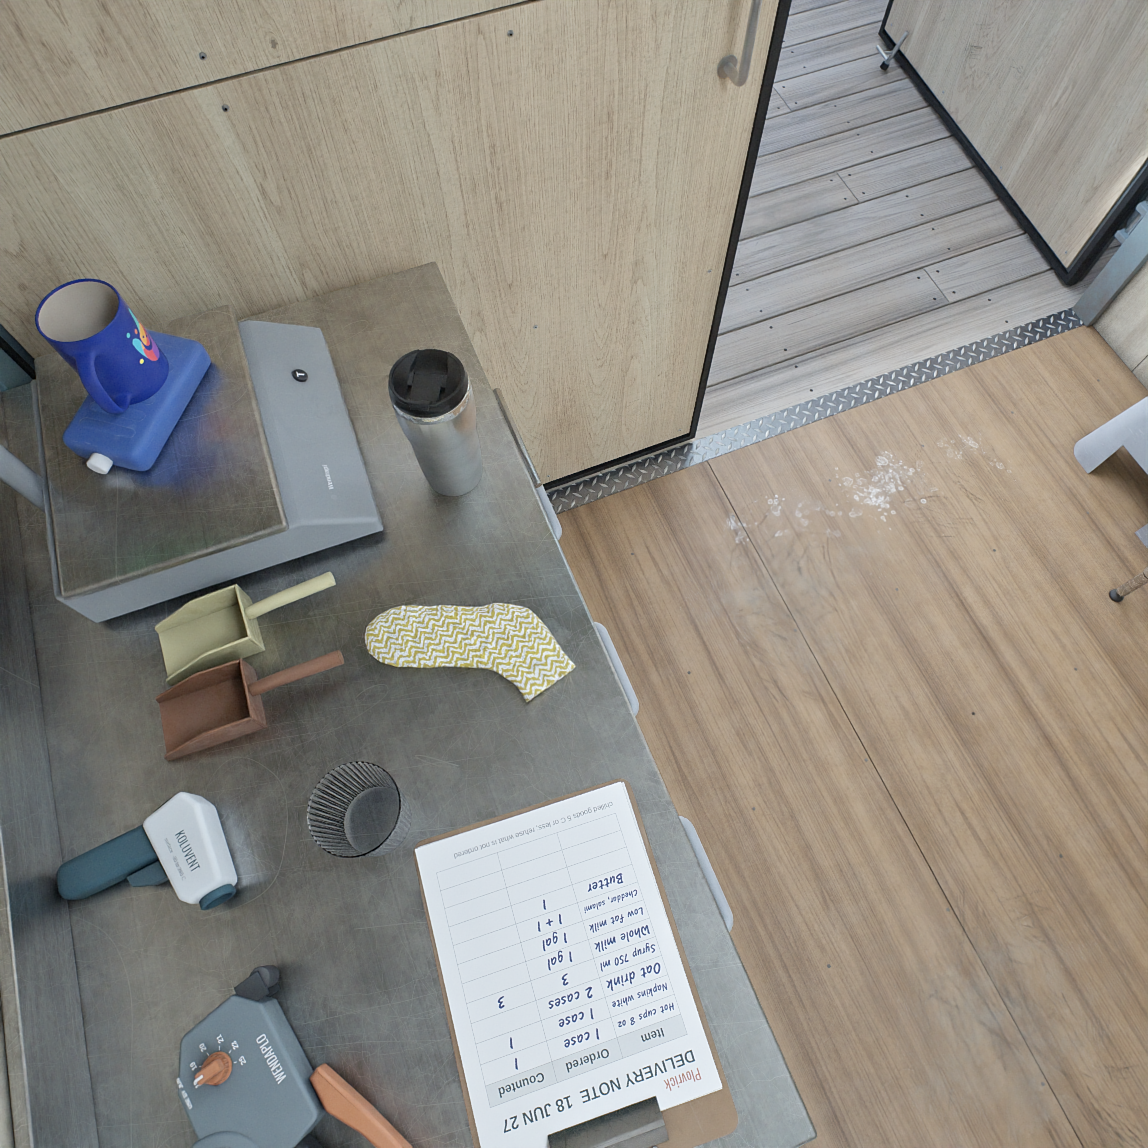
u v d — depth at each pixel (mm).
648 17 1020
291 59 901
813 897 1607
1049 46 2067
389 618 878
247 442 869
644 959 751
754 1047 725
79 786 823
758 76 1162
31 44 797
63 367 912
